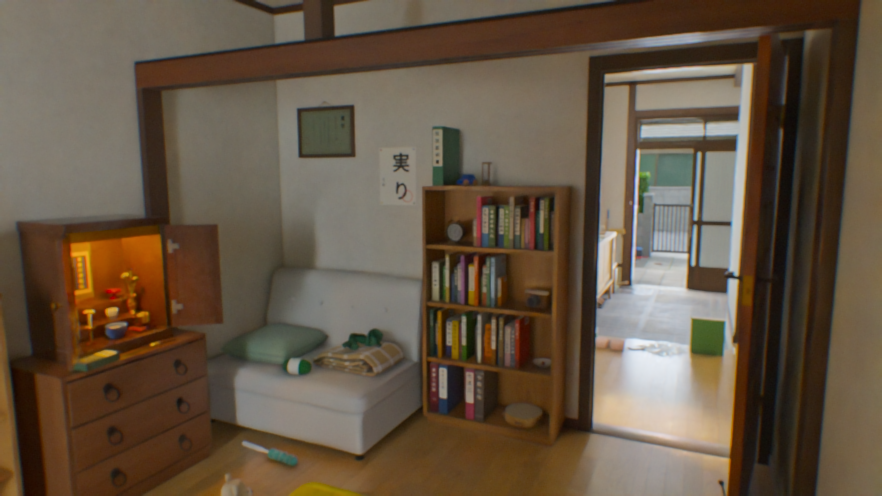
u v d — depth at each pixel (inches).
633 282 332.97
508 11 113.48
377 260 133.90
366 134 130.98
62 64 93.68
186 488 96.06
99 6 98.81
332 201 137.34
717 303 278.43
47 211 92.76
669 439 112.88
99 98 99.68
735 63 98.87
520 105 114.77
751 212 72.74
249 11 130.82
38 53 90.25
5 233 87.33
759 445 103.13
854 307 54.53
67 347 77.41
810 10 60.49
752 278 73.52
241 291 133.23
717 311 262.23
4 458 80.74
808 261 78.72
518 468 102.33
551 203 106.95
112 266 101.75
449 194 122.68
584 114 109.63
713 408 128.31
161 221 97.32
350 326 127.38
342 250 137.85
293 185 141.80
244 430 117.82
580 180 111.49
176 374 98.09
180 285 99.87
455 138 118.00
